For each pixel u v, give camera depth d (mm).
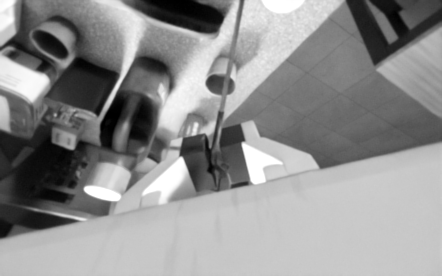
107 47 429
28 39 435
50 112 635
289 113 1864
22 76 426
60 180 994
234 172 85
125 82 391
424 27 490
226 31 374
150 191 69
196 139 89
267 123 2006
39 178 631
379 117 1772
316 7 326
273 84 1633
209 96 505
